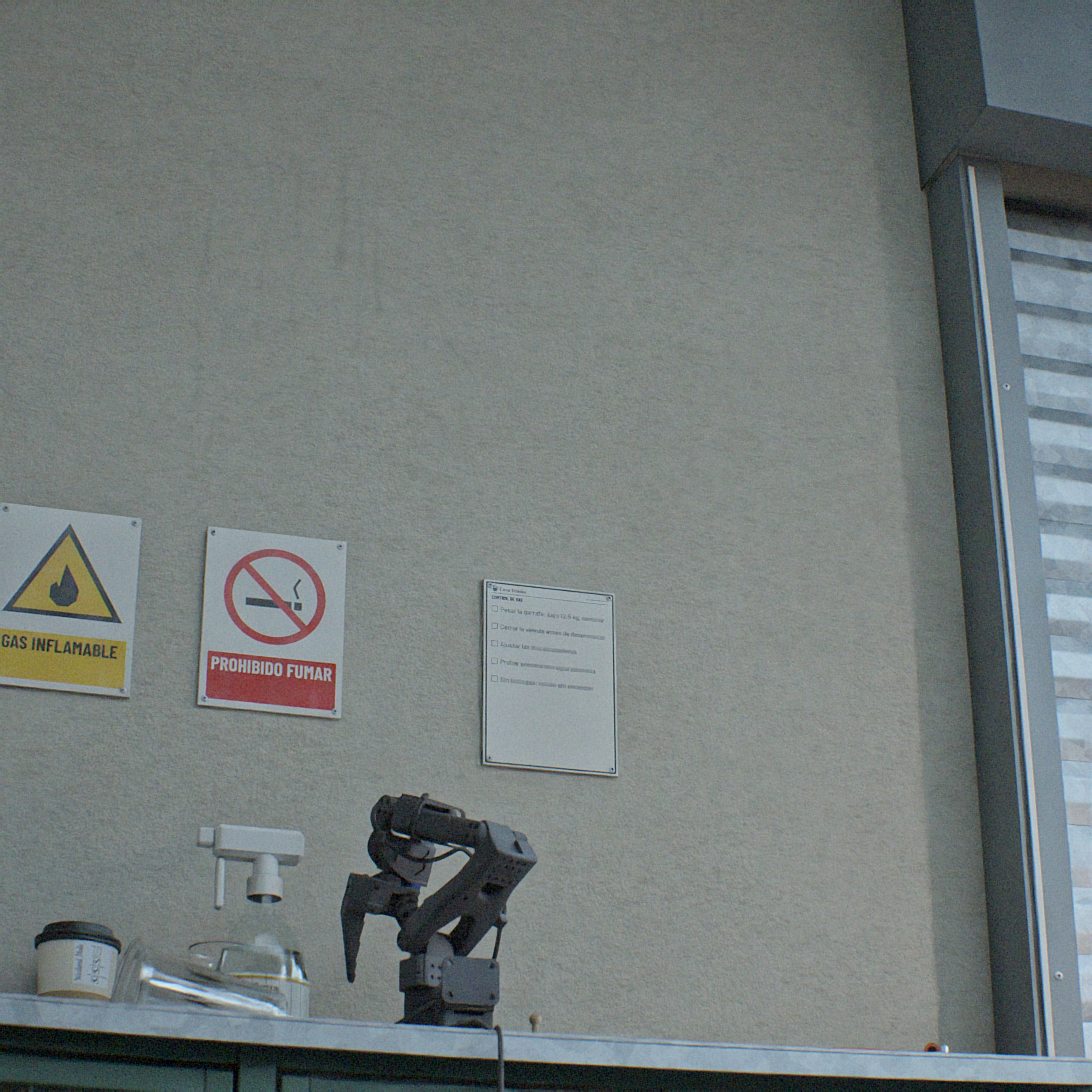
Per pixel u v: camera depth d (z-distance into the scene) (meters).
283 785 2.400
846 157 2.943
